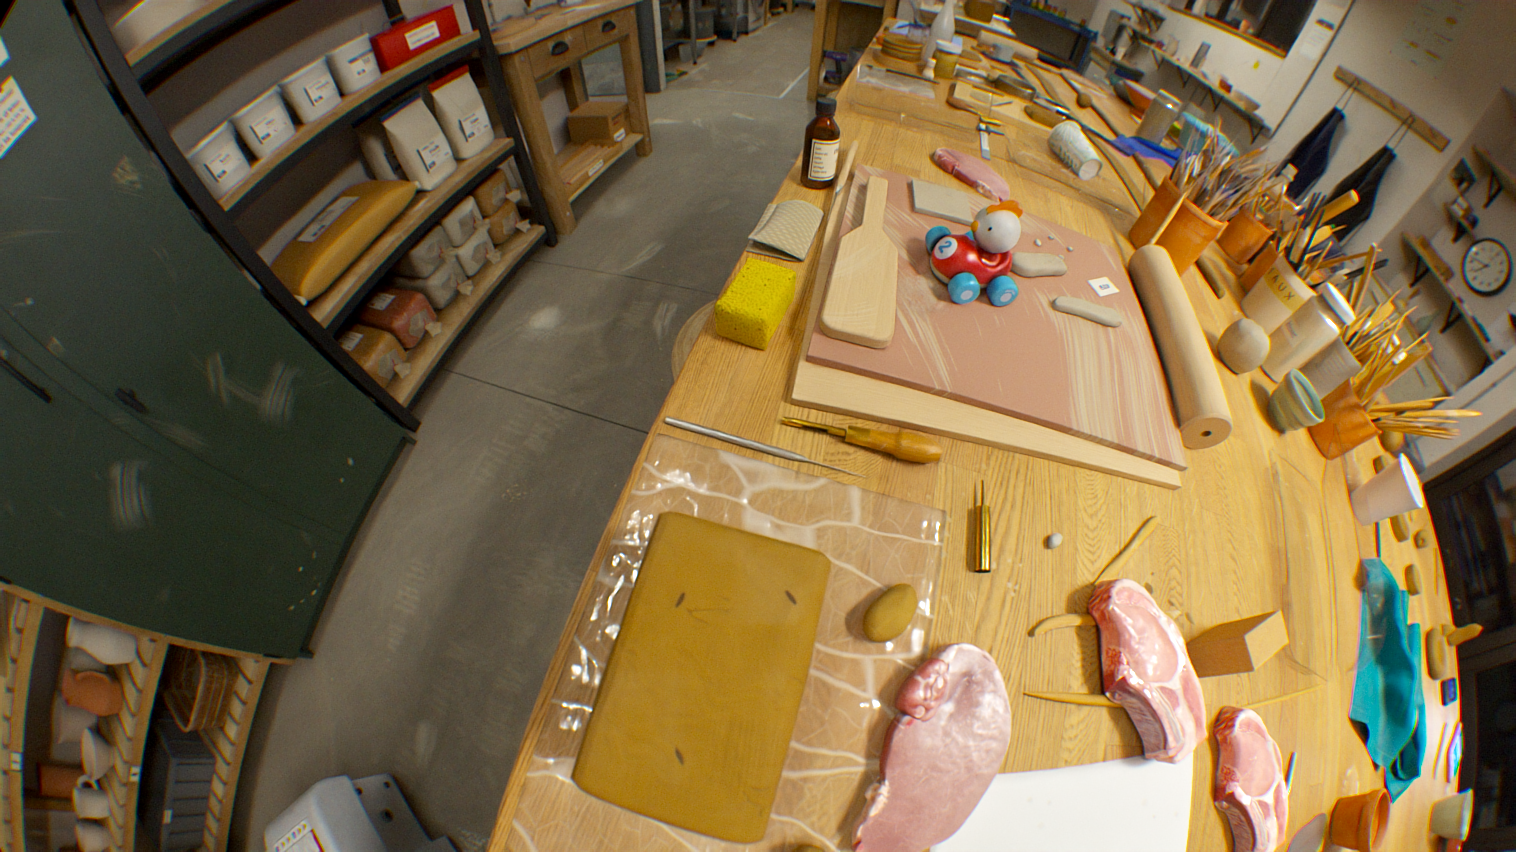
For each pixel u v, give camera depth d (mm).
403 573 975
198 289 398
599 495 1131
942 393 337
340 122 598
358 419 911
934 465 323
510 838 183
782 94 2573
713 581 204
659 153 2049
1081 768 212
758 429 332
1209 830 168
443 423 1212
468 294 1279
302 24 506
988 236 342
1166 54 2044
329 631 858
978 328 370
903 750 214
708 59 3044
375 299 1140
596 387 1298
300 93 485
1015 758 221
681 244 1644
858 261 383
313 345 1015
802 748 227
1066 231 479
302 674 778
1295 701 208
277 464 675
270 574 667
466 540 1041
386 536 1020
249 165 483
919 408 336
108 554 244
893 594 260
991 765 207
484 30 837
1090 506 310
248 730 581
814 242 446
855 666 253
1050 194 569
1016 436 328
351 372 890
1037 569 285
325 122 561
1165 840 173
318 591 825
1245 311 485
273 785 583
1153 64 2505
